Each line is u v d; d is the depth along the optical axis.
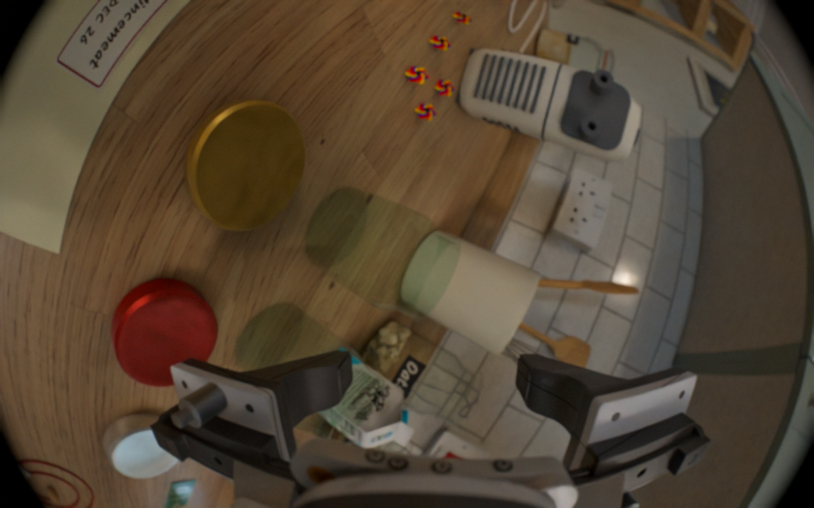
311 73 0.120
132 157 0.065
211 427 0.055
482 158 0.422
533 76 0.209
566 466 0.058
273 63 0.099
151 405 0.098
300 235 0.171
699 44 0.457
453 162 0.330
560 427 0.362
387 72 0.166
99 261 0.063
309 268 0.192
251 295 0.153
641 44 0.535
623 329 0.380
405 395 0.300
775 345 0.089
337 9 0.107
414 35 0.165
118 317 0.071
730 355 0.176
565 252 0.452
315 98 0.131
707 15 0.274
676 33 0.505
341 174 0.179
